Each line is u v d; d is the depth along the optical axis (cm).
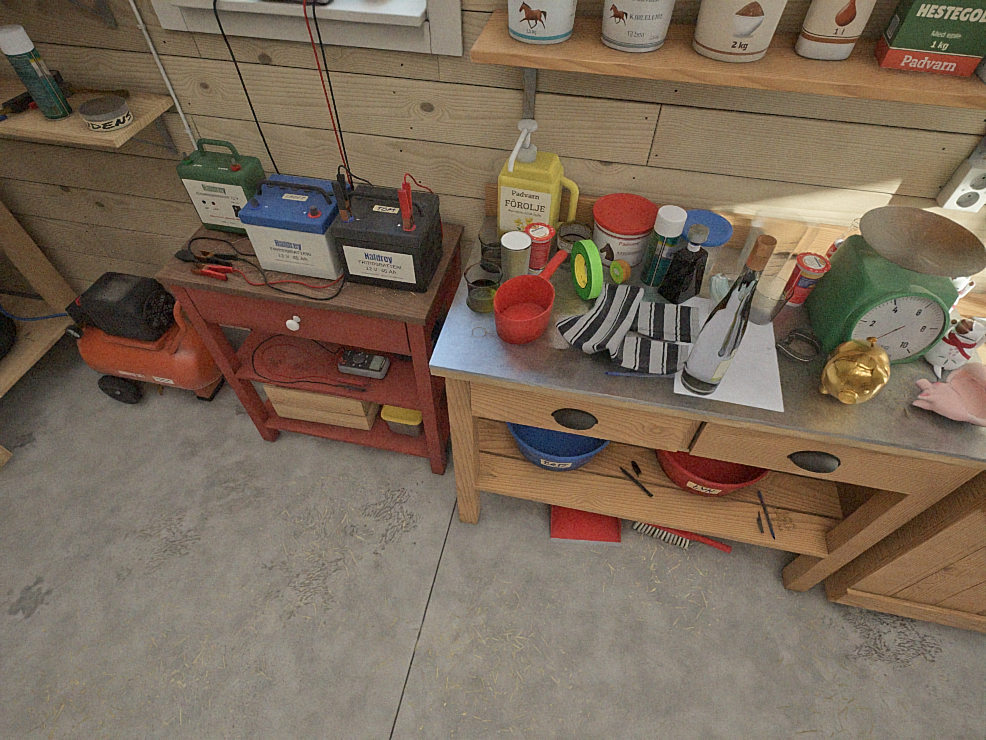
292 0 113.1
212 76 132.8
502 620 159.9
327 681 149.6
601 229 124.0
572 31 100.5
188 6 115.8
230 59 128.5
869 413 104.3
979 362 112.7
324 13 111.1
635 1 88.2
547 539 175.7
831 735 142.2
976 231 122.5
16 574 167.7
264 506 182.5
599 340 112.2
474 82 120.6
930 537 122.0
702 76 90.6
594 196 135.1
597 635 157.4
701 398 106.4
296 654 153.9
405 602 163.0
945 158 112.3
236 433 201.0
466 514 173.6
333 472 190.8
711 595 164.8
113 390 203.0
